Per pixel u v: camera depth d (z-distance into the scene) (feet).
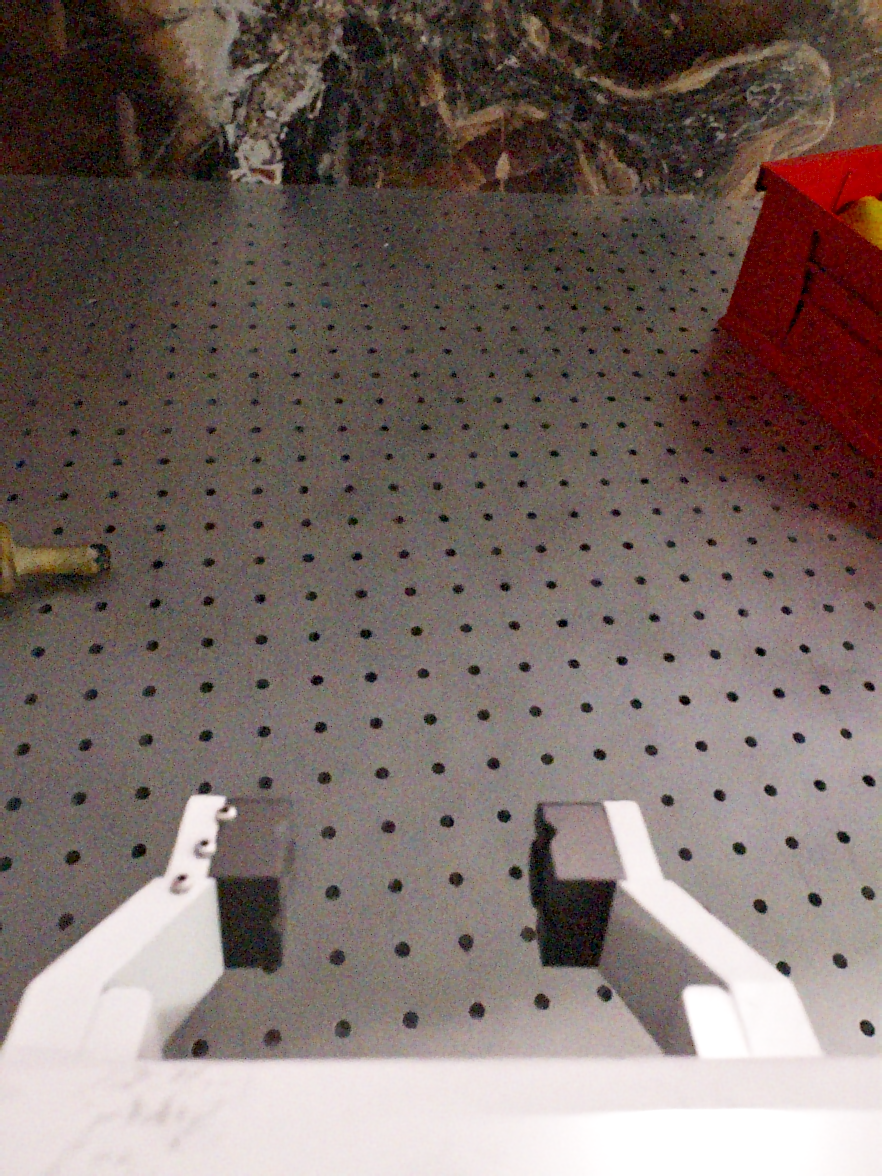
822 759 1.393
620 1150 0.263
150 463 1.631
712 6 2.149
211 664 1.375
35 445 1.626
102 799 1.219
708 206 2.515
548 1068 0.287
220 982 1.089
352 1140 0.260
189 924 0.371
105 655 1.363
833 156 1.946
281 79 2.129
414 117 2.243
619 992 0.409
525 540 1.617
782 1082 0.286
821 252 1.847
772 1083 0.286
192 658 1.378
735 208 2.527
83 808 1.208
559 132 2.328
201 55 2.063
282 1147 0.257
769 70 2.287
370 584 1.511
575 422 1.845
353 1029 1.073
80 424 1.674
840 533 1.724
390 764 1.302
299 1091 0.274
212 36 2.037
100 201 2.170
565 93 2.254
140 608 1.425
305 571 1.512
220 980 1.091
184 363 1.821
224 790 1.247
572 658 1.461
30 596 1.416
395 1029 1.079
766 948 1.193
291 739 1.309
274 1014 1.074
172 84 2.101
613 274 2.228
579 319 2.085
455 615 1.490
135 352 1.825
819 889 1.255
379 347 1.929
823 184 1.981
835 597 1.615
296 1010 1.079
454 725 1.356
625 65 2.224
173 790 1.238
